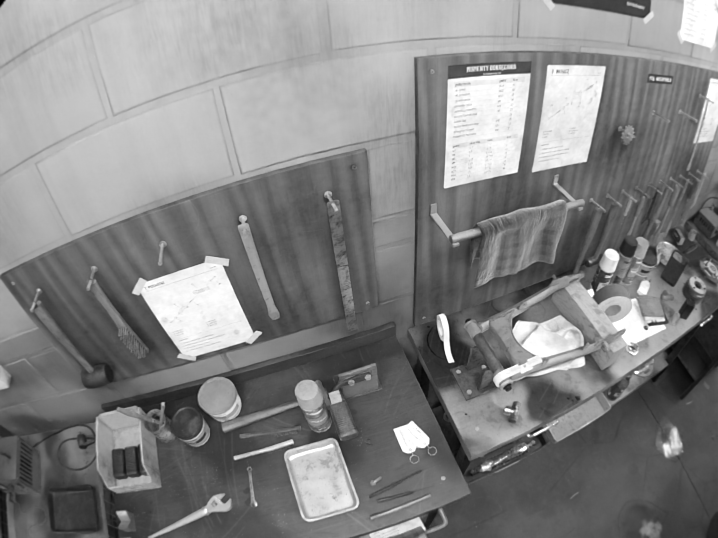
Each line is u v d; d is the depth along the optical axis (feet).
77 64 1.553
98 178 2.077
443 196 3.104
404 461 3.246
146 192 2.291
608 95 2.879
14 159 1.689
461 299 4.135
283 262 3.023
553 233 3.157
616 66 2.675
